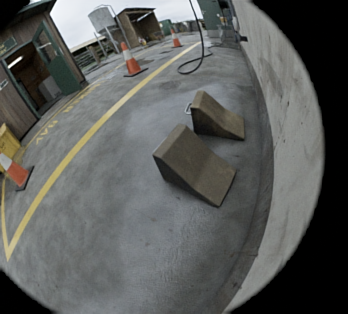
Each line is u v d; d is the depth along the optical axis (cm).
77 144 96.9
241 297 7.4
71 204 60.2
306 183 7.3
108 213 50.6
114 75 219.9
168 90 101.7
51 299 22.6
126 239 41.0
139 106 99.2
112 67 316.7
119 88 149.4
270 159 27.6
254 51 44.8
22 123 234.2
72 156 88.7
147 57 250.0
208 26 272.1
